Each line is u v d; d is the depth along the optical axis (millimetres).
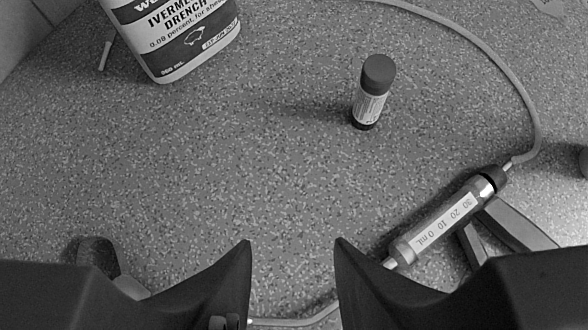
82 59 417
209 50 392
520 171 361
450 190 359
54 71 415
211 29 367
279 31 414
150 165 377
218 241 354
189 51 372
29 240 360
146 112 393
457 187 359
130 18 291
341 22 414
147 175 374
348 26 413
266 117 386
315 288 340
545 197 352
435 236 321
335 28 412
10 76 418
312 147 376
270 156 375
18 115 402
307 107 387
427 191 359
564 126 372
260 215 360
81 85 407
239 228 357
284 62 402
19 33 398
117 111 395
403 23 412
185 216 362
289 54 405
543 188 354
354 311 110
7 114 403
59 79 412
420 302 70
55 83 410
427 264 341
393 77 290
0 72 410
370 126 369
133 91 401
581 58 396
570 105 379
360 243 349
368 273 100
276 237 353
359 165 369
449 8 417
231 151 378
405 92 388
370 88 302
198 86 399
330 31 411
